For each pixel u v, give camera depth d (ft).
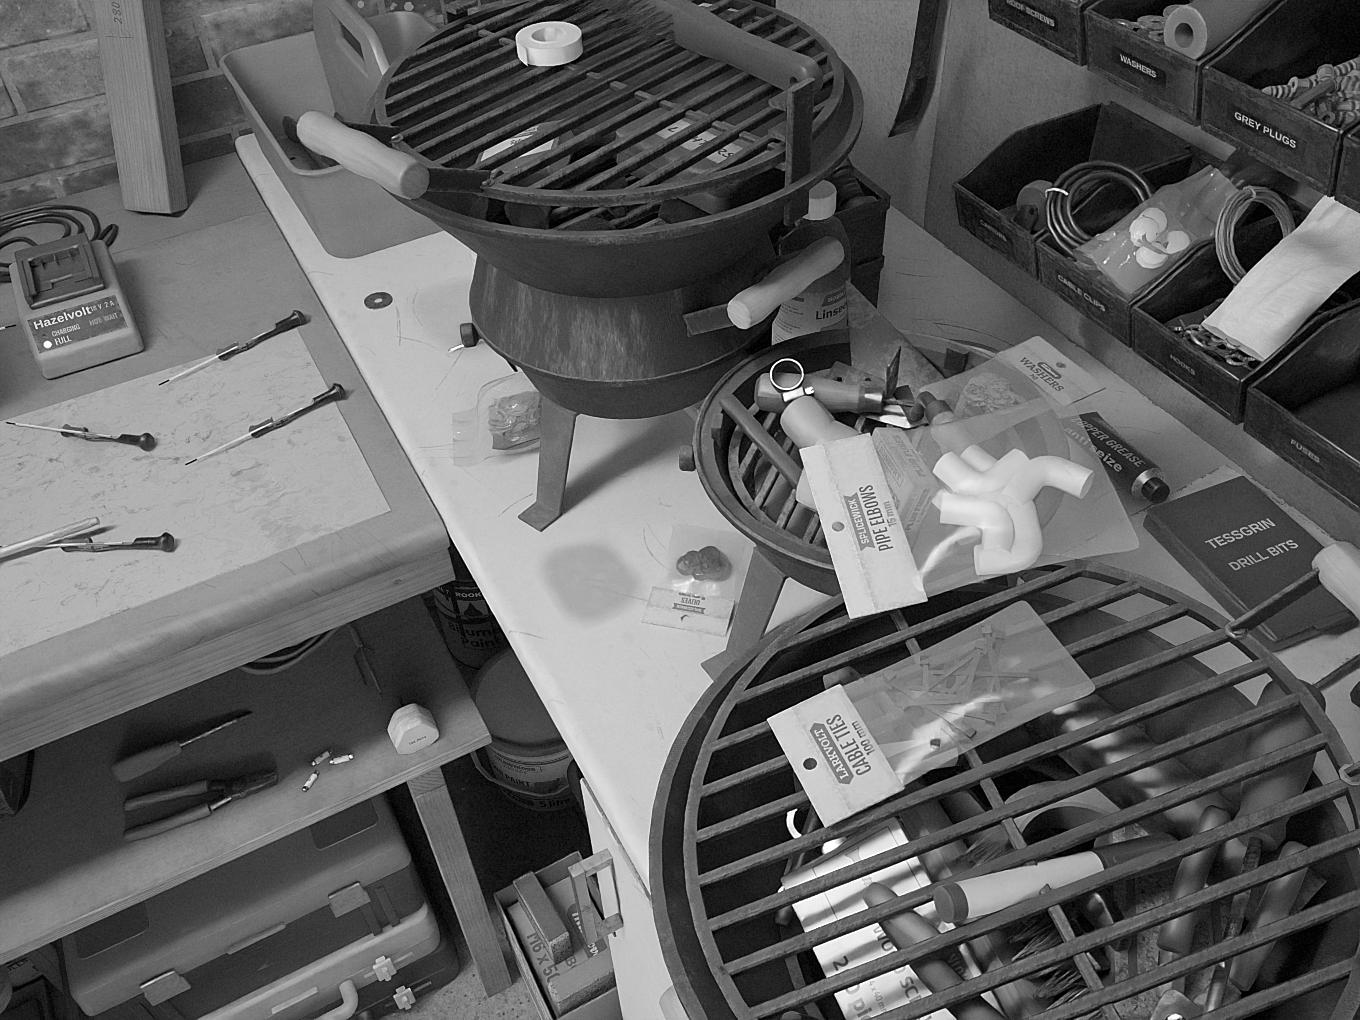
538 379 2.987
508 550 3.168
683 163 2.397
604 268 2.483
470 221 2.375
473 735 4.174
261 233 4.489
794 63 2.501
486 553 3.163
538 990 4.838
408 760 4.109
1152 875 1.974
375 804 4.794
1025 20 2.726
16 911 3.756
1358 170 2.108
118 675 3.086
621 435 3.489
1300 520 3.073
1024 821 2.140
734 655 2.853
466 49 2.825
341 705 4.289
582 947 5.084
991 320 3.830
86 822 3.979
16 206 4.703
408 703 4.284
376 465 3.516
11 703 2.974
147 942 4.407
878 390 2.704
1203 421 3.366
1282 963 1.908
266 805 4.001
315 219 4.112
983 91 3.691
